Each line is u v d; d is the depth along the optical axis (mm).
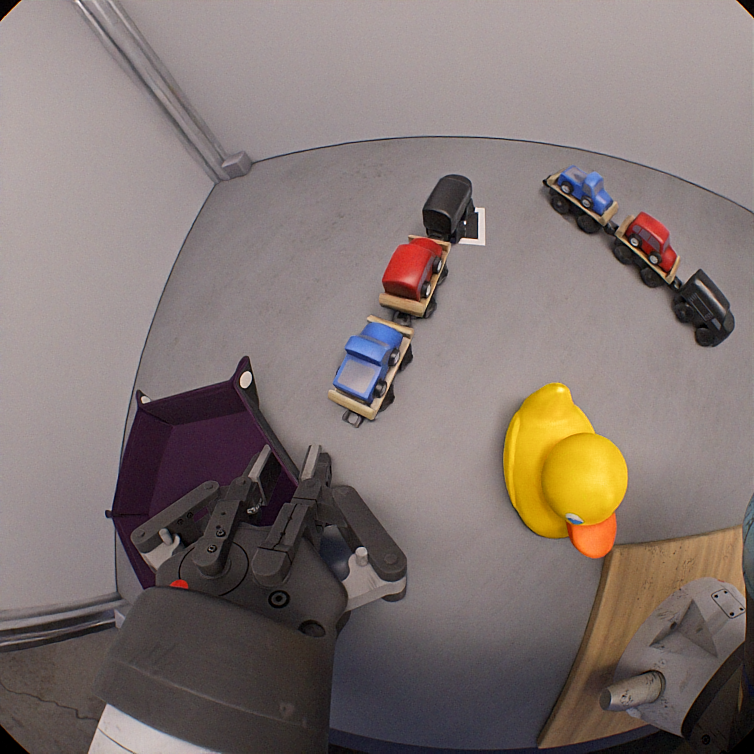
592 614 141
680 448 161
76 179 162
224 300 283
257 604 85
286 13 147
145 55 147
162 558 103
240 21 147
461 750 122
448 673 153
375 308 244
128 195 231
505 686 139
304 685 54
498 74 198
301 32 171
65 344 194
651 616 118
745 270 171
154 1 88
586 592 151
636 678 81
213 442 237
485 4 125
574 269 219
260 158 346
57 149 127
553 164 254
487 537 181
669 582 124
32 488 149
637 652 103
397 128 292
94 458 228
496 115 248
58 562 157
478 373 213
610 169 239
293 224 292
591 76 160
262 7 136
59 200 152
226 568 98
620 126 200
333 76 227
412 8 143
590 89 175
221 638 53
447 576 179
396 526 196
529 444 157
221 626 57
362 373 187
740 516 123
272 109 268
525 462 156
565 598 154
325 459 183
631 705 65
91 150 164
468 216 244
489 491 190
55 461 180
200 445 239
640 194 224
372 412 187
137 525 214
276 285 272
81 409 215
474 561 178
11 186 96
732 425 148
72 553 177
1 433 124
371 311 244
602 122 207
